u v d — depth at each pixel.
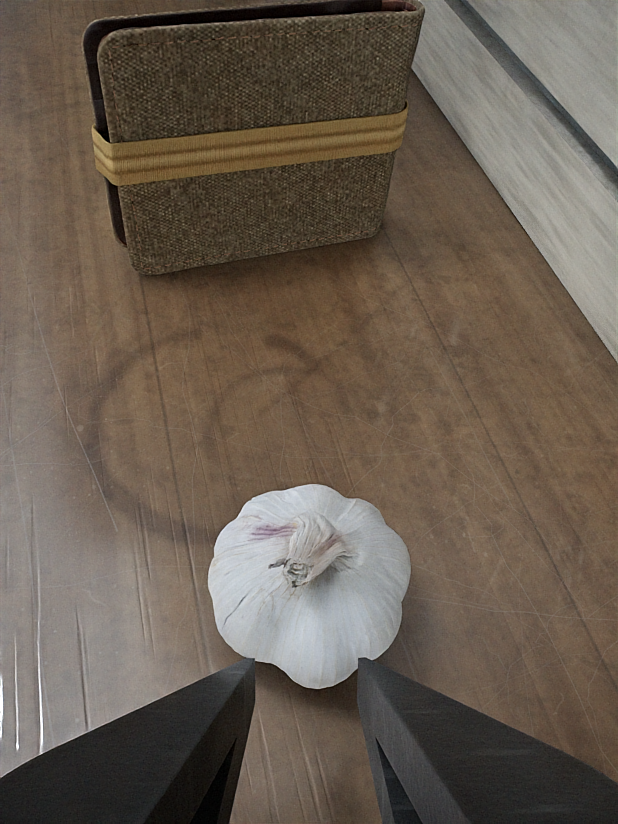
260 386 0.243
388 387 0.247
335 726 0.176
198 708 0.105
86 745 0.089
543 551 0.212
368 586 0.159
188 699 0.109
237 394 0.240
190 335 0.255
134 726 0.096
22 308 0.257
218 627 0.169
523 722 0.180
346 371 0.250
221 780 0.112
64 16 0.403
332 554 0.154
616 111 0.242
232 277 0.276
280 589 0.156
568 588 0.205
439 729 0.096
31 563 0.197
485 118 0.326
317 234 0.286
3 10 0.402
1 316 0.254
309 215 0.277
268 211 0.269
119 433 0.226
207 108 0.230
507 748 0.088
